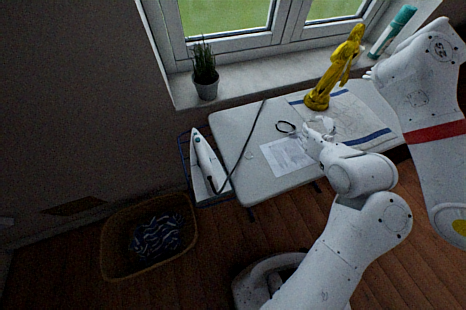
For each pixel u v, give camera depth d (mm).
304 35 825
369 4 846
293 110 678
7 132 482
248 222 1240
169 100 599
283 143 587
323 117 448
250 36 729
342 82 595
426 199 308
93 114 535
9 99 418
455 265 1158
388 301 1036
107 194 975
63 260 1065
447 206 282
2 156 537
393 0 841
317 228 1241
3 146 511
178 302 986
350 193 301
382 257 1161
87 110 517
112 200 1059
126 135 659
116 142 669
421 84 289
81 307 955
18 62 369
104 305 964
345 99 729
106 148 676
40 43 357
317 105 666
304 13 733
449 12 778
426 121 294
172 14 564
